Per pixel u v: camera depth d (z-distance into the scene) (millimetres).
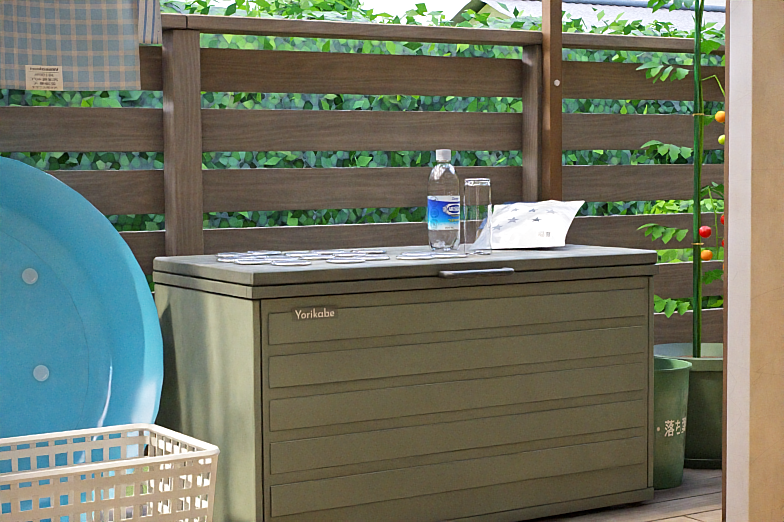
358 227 3480
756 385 1375
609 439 3147
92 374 3075
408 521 2893
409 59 3528
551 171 3639
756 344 1372
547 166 3645
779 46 1367
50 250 3067
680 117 3981
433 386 2903
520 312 3003
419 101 5966
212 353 2851
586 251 3165
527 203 3428
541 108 3658
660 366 3525
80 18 2438
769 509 1392
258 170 3337
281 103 5609
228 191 3301
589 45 3722
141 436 2768
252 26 3233
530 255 3047
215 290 2816
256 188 3337
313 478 2778
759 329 1373
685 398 3390
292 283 2728
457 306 2922
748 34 1353
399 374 2861
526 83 3684
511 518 3023
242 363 2736
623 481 3173
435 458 2918
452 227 3204
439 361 2907
